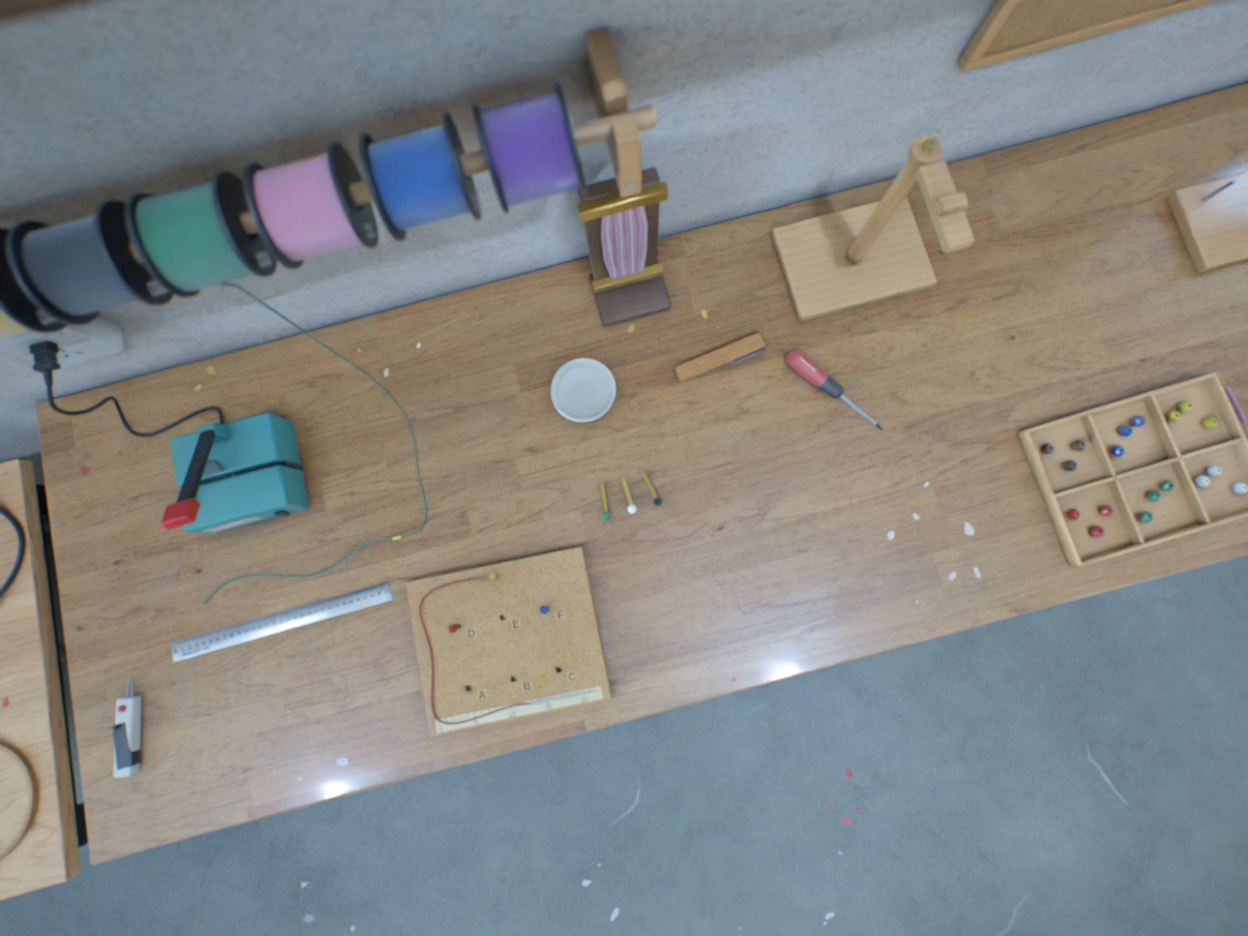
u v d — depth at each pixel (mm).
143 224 562
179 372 1012
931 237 1001
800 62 709
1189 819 1562
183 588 963
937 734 1609
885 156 956
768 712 1630
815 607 928
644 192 749
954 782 1592
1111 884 1548
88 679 948
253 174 575
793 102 775
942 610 921
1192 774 1576
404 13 529
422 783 1634
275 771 921
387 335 1009
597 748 1632
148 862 1630
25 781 941
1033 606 917
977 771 1593
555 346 997
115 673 948
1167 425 943
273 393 1002
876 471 953
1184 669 1611
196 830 913
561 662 908
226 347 1004
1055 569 924
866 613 924
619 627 933
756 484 956
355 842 1620
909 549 935
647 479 956
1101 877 1551
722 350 964
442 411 988
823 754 1611
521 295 1010
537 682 905
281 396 1000
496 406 986
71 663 953
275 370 1007
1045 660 1625
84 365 946
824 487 952
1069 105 951
